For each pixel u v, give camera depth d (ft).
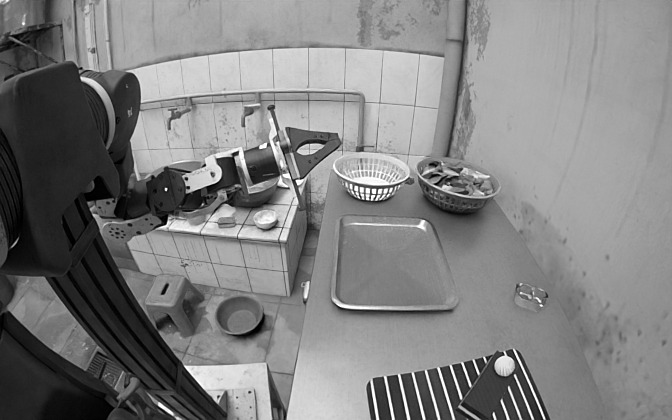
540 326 1.487
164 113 5.277
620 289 1.065
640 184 0.966
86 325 0.742
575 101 1.562
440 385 1.247
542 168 2.105
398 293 1.847
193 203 1.424
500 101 2.857
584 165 1.529
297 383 1.299
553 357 1.260
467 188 2.480
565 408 0.940
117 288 0.835
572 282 1.581
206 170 1.277
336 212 2.692
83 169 0.607
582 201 1.556
